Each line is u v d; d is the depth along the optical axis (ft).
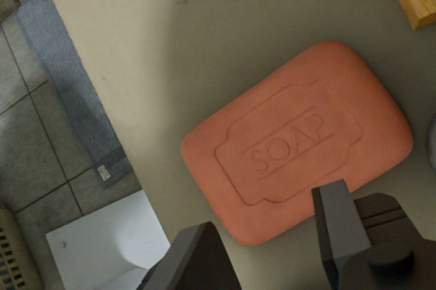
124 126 0.833
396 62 0.662
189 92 0.787
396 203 0.250
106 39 0.855
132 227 3.984
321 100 0.618
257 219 0.645
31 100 4.520
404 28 0.659
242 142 0.656
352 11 0.688
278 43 0.731
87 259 4.149
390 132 0.587
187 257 0.263
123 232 4.016
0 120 4.665
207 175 0.675
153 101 0.812
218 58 0.769
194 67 0.785
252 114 0.656
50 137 4.411
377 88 0.602
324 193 0.276
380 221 0.236
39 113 4.473
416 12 0.592
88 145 4.207
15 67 4.614
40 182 4.439
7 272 4.249
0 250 4.104
